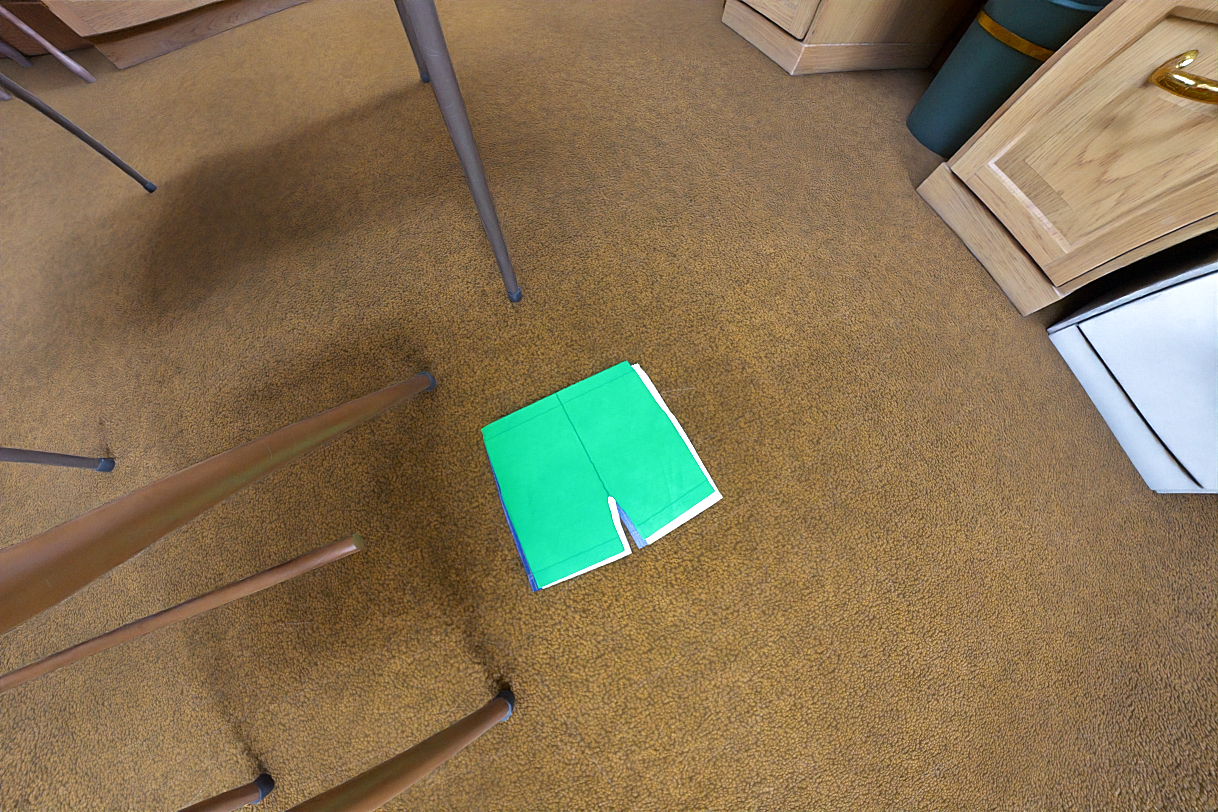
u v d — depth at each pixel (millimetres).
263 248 561
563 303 520
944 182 565
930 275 552
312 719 345
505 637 380
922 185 605
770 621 386
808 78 751
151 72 847
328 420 218
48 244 594
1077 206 393
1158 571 389
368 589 393
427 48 205
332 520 418
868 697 356
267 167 636
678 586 398
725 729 350
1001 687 351
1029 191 446
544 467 433
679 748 344
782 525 420
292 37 854
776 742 344
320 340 499
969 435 459
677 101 694
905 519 422
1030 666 357
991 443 455
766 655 374
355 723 346
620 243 558
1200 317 340
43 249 589
